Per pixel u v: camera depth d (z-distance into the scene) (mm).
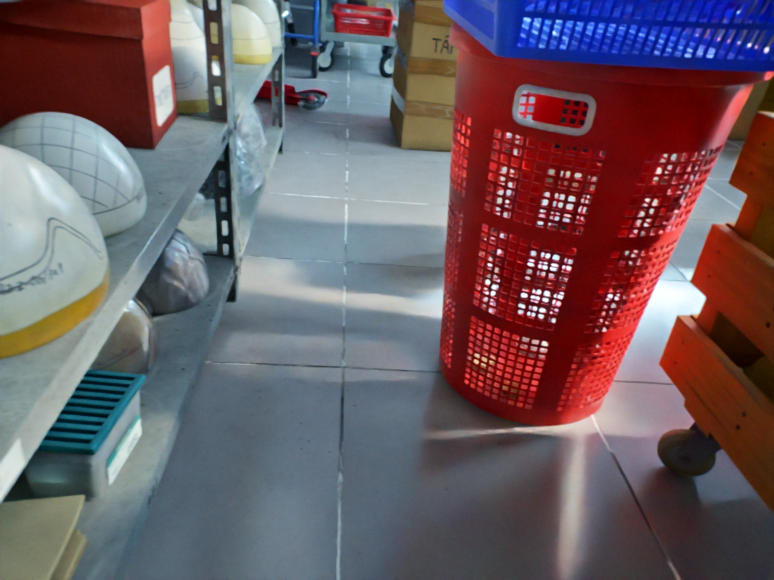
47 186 506
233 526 802
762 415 747
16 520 631
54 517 636
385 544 798
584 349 940
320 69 3492
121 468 760
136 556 756
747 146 801
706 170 844
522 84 769
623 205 805
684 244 1761
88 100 905
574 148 1251
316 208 1761
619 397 1114
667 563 819
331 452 929
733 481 961
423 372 1123
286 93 2736
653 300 1451
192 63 1129
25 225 474
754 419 760
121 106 912
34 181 497
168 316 1056
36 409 445
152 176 850
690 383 888
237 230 1250
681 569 814
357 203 1826
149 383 900
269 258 1464
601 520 868
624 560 815
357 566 768
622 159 770
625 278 1110
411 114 2283
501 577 774
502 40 646
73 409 714
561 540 831
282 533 799
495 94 804
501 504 873
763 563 839
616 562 811
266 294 1316
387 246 1583
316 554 777
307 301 1306
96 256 545
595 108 741
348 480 885
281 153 2158
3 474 408
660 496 918
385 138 2459
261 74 1533
